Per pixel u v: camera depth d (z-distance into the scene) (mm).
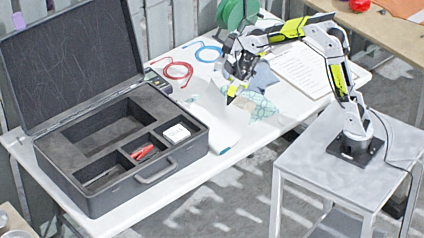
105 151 2377
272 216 2567
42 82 2424
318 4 3049
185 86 2760
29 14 2449
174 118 2491
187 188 2406
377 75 4017
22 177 2794
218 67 2411
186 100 2705
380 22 2948
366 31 2902
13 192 2800
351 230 2801
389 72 4035
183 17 2923
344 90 2295
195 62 2875
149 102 2548
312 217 3288
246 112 2473
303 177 2367
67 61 2459
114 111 2568
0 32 2409
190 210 3338
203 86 2766
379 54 4120
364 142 2381
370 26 2927
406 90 3919
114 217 2307
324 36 2209
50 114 2476
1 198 2775
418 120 2954
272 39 2298
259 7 2936
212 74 2818
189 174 2436
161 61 2885
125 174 2300
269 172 3499
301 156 2436
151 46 2891
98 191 2250
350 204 2302
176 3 2861
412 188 2644
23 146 2552
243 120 2490
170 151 2362
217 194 3405
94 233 2262
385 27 2922
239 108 2482
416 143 2467
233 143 2499
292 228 3245
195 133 2429
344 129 2386
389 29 2911
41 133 2598
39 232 3001
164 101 2550
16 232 2119
